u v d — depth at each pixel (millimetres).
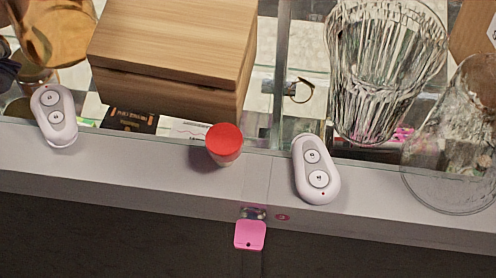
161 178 630
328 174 619
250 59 654
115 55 599
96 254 812
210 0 630
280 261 795
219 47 604
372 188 627
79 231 757
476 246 635
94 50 602
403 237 640
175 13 622
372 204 619
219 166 636
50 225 754
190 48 604
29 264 879
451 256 720
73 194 658
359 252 743
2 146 644
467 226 610
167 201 642
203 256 769
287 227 655
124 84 629
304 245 746
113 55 599
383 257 746
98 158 639
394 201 621
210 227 698
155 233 731
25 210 728
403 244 653
